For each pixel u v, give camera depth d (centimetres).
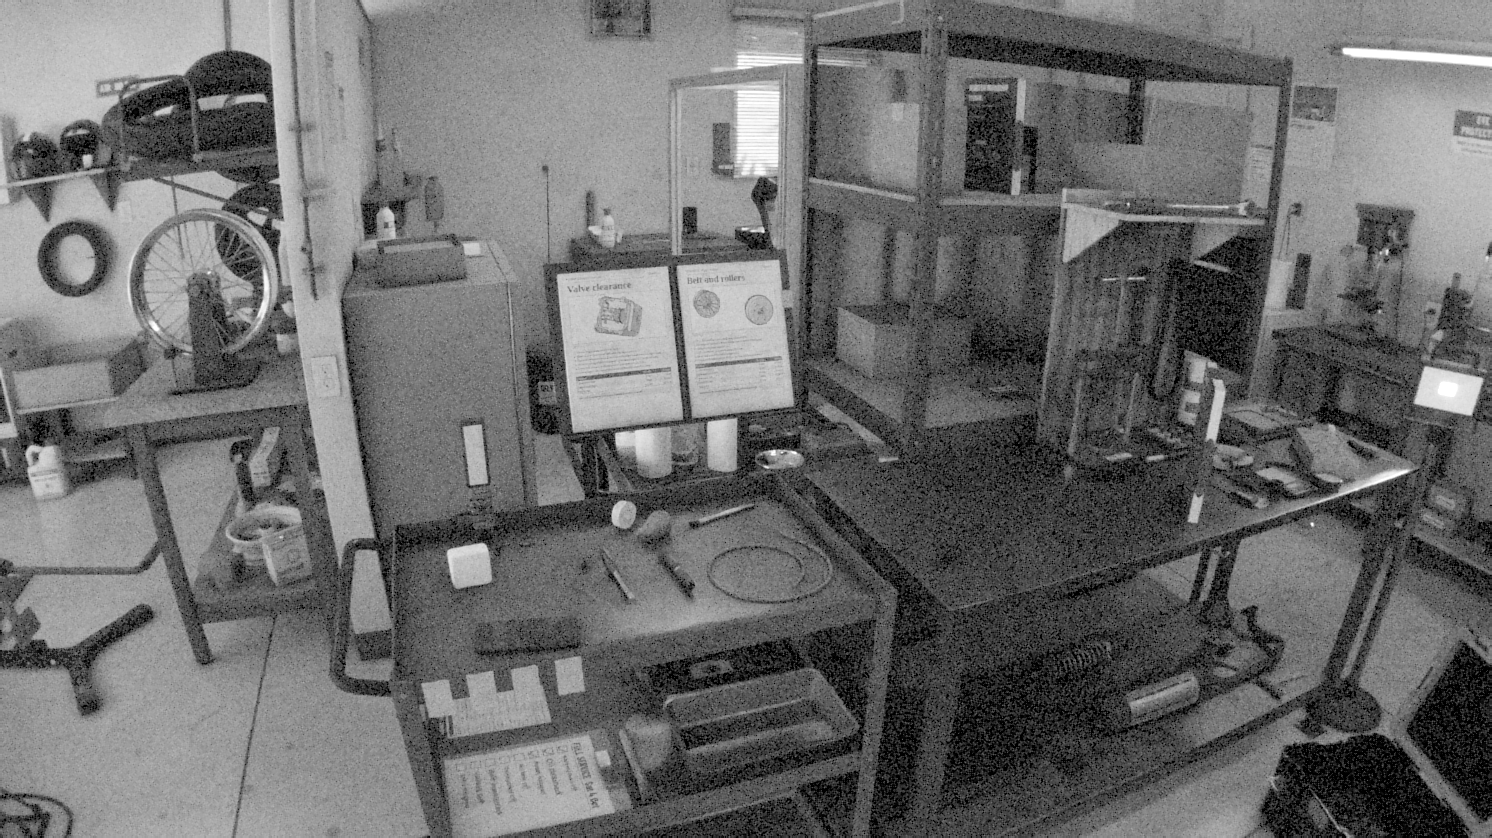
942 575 135.7
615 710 152.1
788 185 222.3
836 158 224.7
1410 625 249.6
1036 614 255.0
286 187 193.6
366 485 229.8
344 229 234.1
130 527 315.8
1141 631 226.6
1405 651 235.8
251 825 176.0
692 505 162.3
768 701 153.1
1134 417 199.6
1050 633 244.8
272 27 179.0
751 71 234.4
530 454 247.0
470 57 398.9
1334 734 203.3
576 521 155.3
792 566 140.8
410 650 115.5
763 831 162.5
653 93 438.3
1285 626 256.6
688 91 444.4
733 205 476.0
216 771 191.6
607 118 434.6
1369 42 265.3
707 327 143.3
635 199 455.3
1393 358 292.3
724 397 144.6
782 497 164.7
